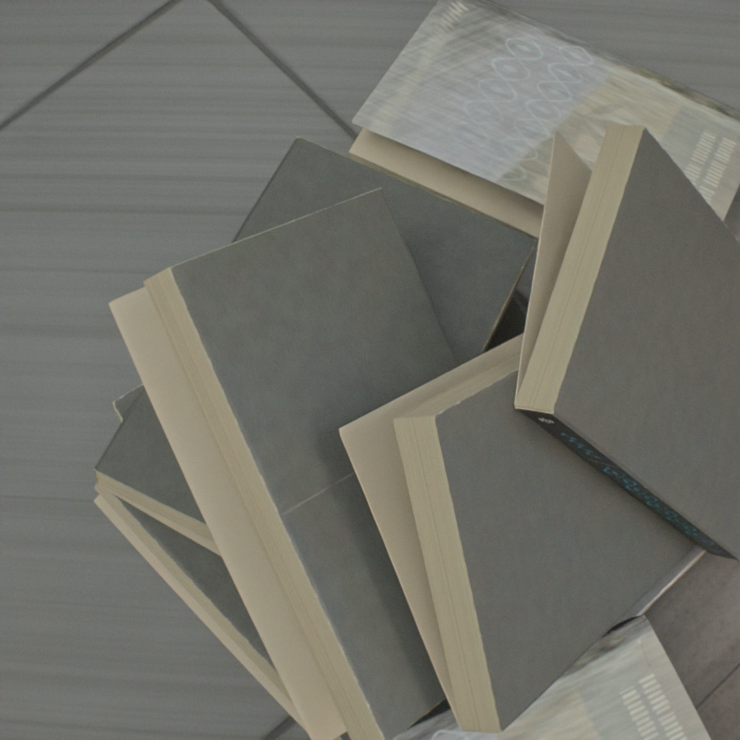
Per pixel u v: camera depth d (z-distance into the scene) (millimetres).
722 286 541
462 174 639
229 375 446
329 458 466
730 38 689
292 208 569
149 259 640
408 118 628
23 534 591
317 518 455
